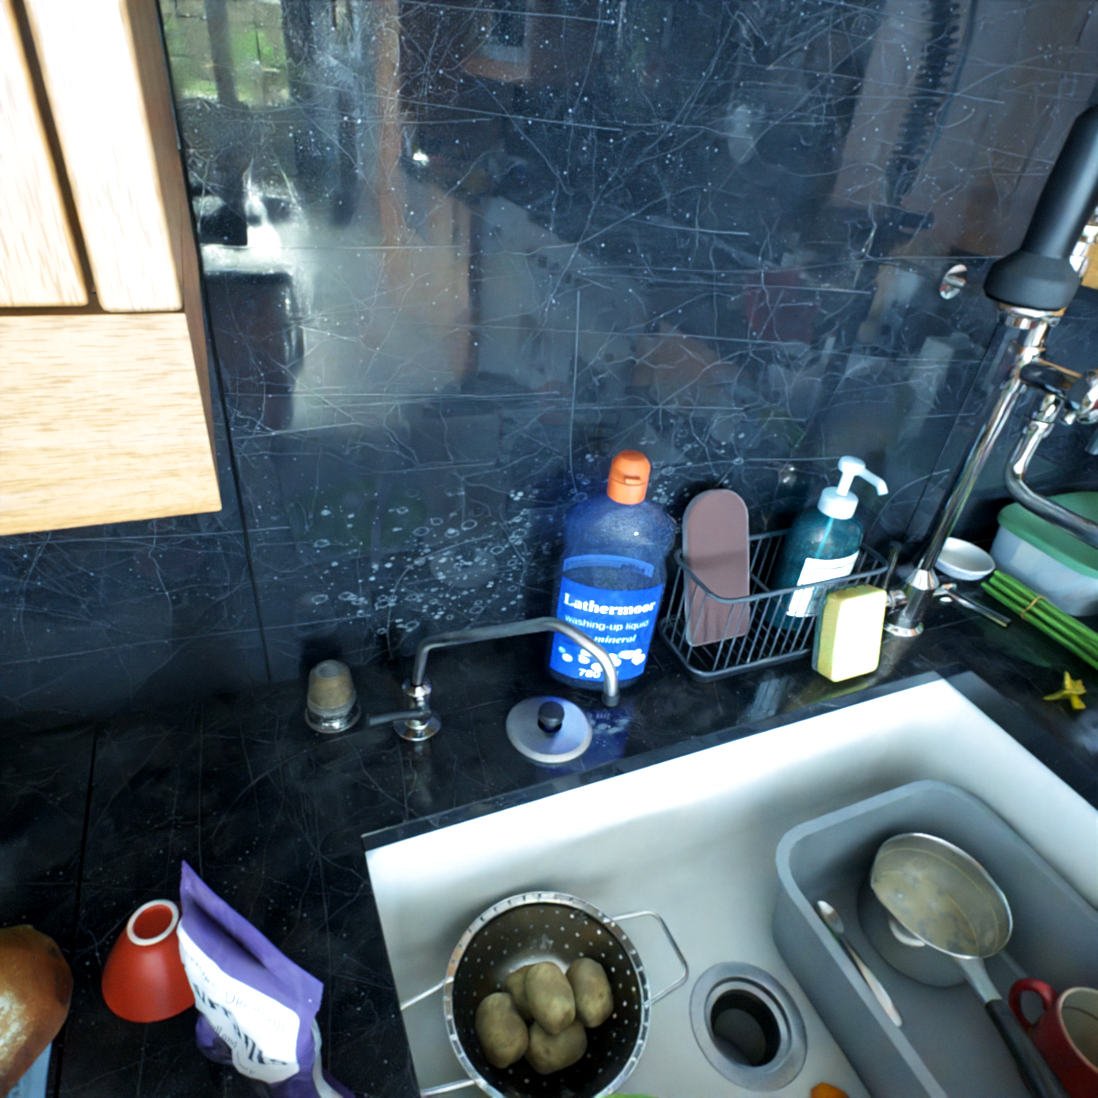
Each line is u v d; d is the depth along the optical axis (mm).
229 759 614
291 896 522
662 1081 672
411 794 604
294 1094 399
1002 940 741
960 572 943
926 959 739
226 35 414
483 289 556
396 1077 437
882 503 915
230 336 503
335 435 575
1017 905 782
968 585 960
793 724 773
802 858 787
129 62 165
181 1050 438
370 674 713
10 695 588
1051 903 749
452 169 500
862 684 776
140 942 441
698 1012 724
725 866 855
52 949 447
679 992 739
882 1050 639
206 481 226
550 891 758
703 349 671
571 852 732
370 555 651
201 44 412
